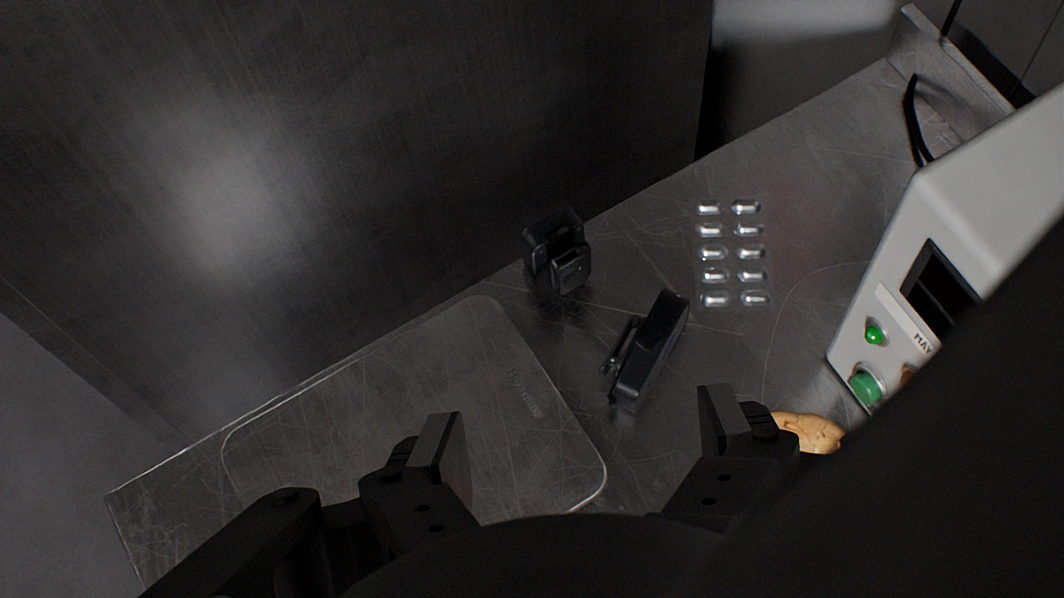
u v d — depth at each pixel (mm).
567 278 693
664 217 763
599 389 710
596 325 730
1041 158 492
